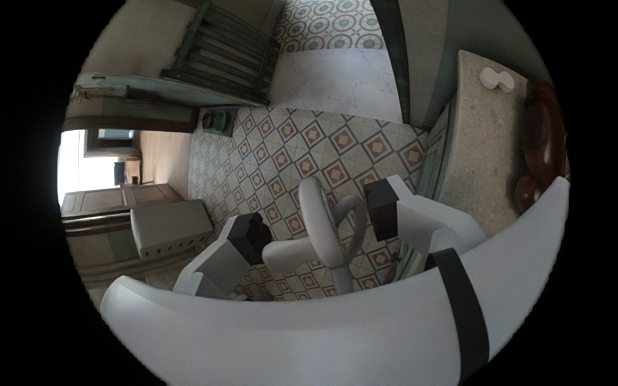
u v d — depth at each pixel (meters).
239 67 0.989
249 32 1.063
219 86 0.886
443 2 0.101
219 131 1.491
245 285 1.576
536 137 0.076
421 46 0.216
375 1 0.154
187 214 1.544
